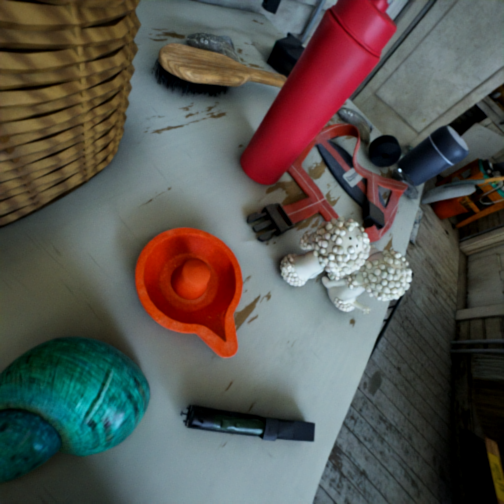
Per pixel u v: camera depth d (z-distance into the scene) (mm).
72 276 154
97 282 160
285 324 213
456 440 1086
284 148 224
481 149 2417
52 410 95
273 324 208
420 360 1230
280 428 157
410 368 1168
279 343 203
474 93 1766
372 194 364
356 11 136
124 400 112
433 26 1564
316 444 179
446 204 2080
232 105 315
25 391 94
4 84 92
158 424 142
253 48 431
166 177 221
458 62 1668
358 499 784
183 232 183
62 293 147
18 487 111
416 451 979
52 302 143
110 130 168
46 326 137
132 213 192
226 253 193
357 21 138
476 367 1173
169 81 269
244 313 200
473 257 2039
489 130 2326
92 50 109
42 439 93
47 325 137
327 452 180
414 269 1575
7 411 92
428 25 1565
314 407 192
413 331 1300
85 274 158
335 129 398
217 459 147
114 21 113
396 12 1550
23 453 89
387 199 404
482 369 1158
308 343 215
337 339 232
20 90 98
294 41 427
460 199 2158
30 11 83
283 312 217
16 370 99
